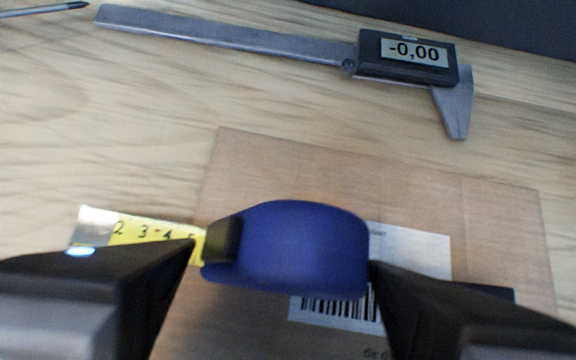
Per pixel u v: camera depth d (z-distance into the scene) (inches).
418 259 5.91
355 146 6.86
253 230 3.92
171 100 6.74
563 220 6.81
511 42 8.35
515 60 8.46
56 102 6.40
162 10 7.63
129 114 6.50
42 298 2.24
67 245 5.43
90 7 7.40
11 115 6.18
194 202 5.98
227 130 6.43
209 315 5.13
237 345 5.02
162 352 4.87
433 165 6.92
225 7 7.91
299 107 7.06
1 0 7.17
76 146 6.11
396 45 7.23
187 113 6.67
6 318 2.00
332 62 7.45
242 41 7.35
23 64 6.63
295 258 3.49
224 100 6.90
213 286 5.30
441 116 7.29
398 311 3.52
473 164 7.06
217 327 5.08
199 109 6.74
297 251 3.52
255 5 8.06
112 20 7.17
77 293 2.23
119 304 2.29
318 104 7.16
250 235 3.93
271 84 7.21
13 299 2.19
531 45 8.34
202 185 5.93
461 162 7.04
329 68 7.58
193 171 6.21
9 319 2.00
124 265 2.67
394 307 3.63
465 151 7.17
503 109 7.77
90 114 6.39
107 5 7.32
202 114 6.70
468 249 6.10
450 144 7.19
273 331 5.16
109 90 6.65
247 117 6.81
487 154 7.21
